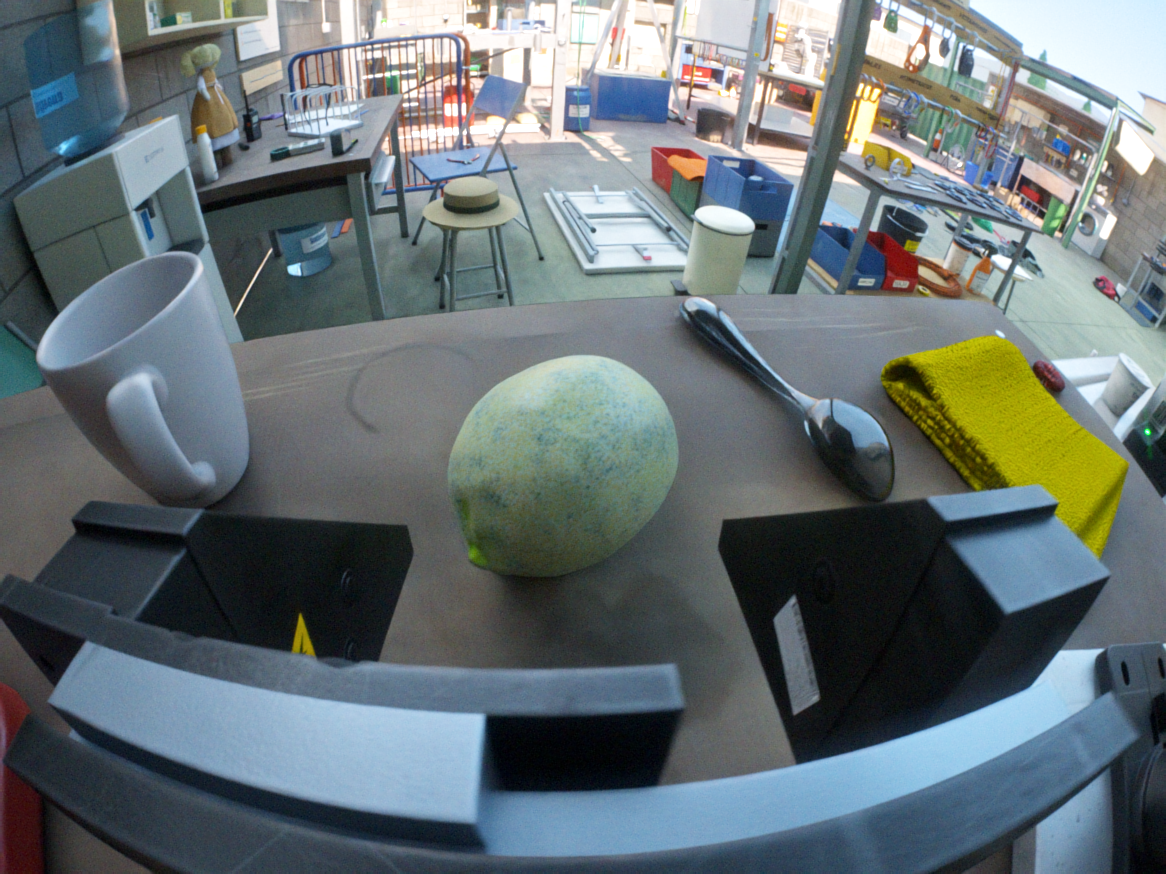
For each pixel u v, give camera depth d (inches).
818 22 286.02
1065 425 10.10
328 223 100.15
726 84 319.17
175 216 37.45
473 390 10.55
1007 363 11.40
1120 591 7.14
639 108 183.61
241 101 68.57
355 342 11.55
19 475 7.57
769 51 140.15
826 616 3.07
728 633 7.12
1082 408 12.26
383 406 10.07
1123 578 7.38
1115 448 10.90
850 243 74.36
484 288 80.73
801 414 10.69
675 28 187.56
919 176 64.17
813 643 3.22
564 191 107.74
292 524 2.93
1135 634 6.25
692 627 7.18
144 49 35.26
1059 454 9.24
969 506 2.01
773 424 10.40
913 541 2.20
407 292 79.12
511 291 68.51
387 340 11.65
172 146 31.45
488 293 67.57
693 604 7.45
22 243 23.66
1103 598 7.08
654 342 12.15
